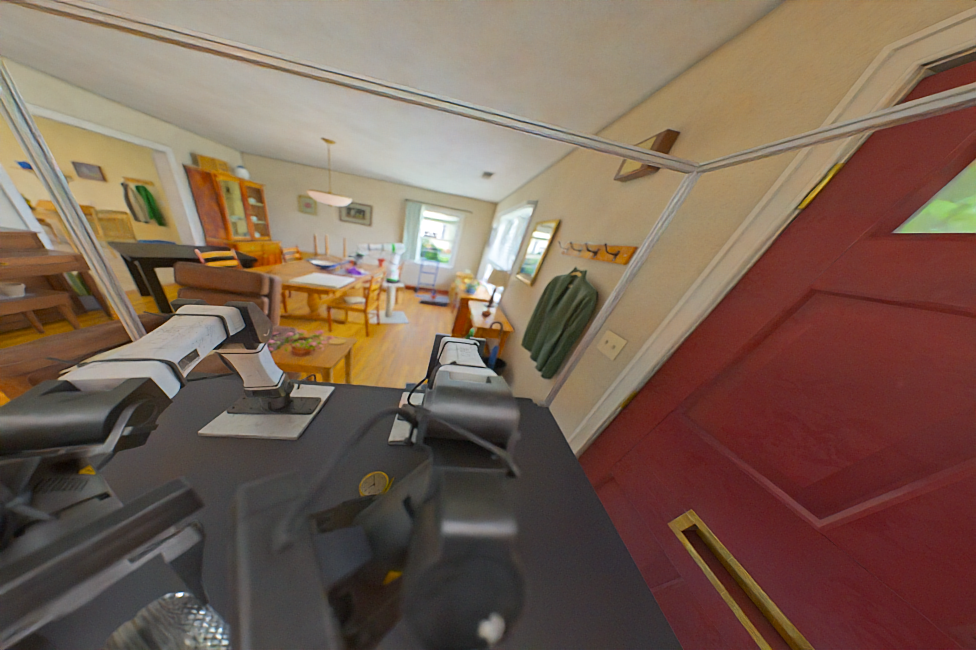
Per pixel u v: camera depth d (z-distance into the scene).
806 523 0.404
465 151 2.013
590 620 0.375
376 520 0.172
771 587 0.425
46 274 1.736
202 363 1.089
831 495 0.391
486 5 0.738
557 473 0.616
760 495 0.461
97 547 0.138
